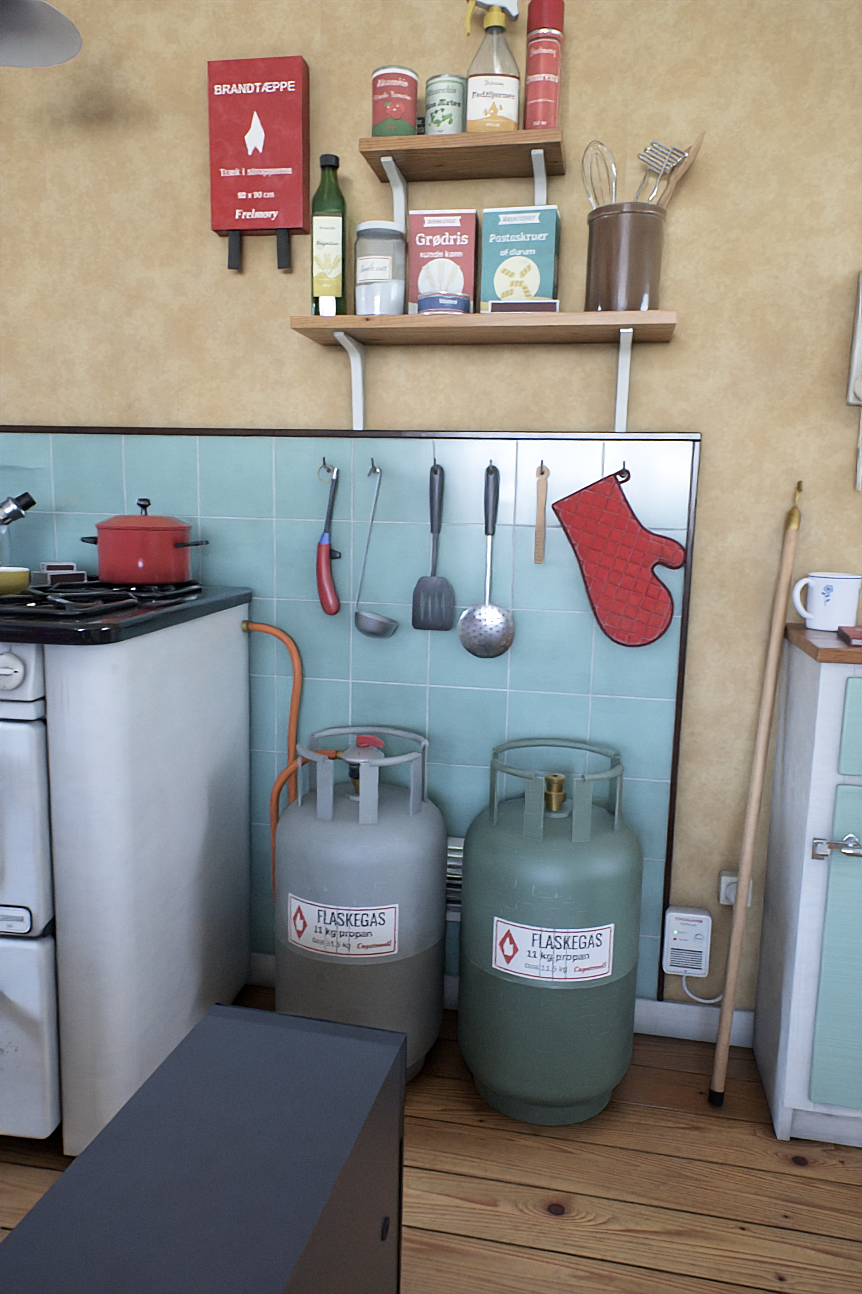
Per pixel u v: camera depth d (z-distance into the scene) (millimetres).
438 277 1561
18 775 1277
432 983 1584
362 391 1684
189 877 1564
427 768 1782
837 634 1479
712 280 1561
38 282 1782
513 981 1456
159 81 1680
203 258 1715
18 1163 1412
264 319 1712
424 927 1544
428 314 1491
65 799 1301
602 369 1615
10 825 1291
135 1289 666
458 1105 1559
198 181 1695
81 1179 769
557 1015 1449
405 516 1713
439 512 1678
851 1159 1460
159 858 1441
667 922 1713
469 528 1694
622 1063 1522
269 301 1705
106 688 1280
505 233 1531
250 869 1877
